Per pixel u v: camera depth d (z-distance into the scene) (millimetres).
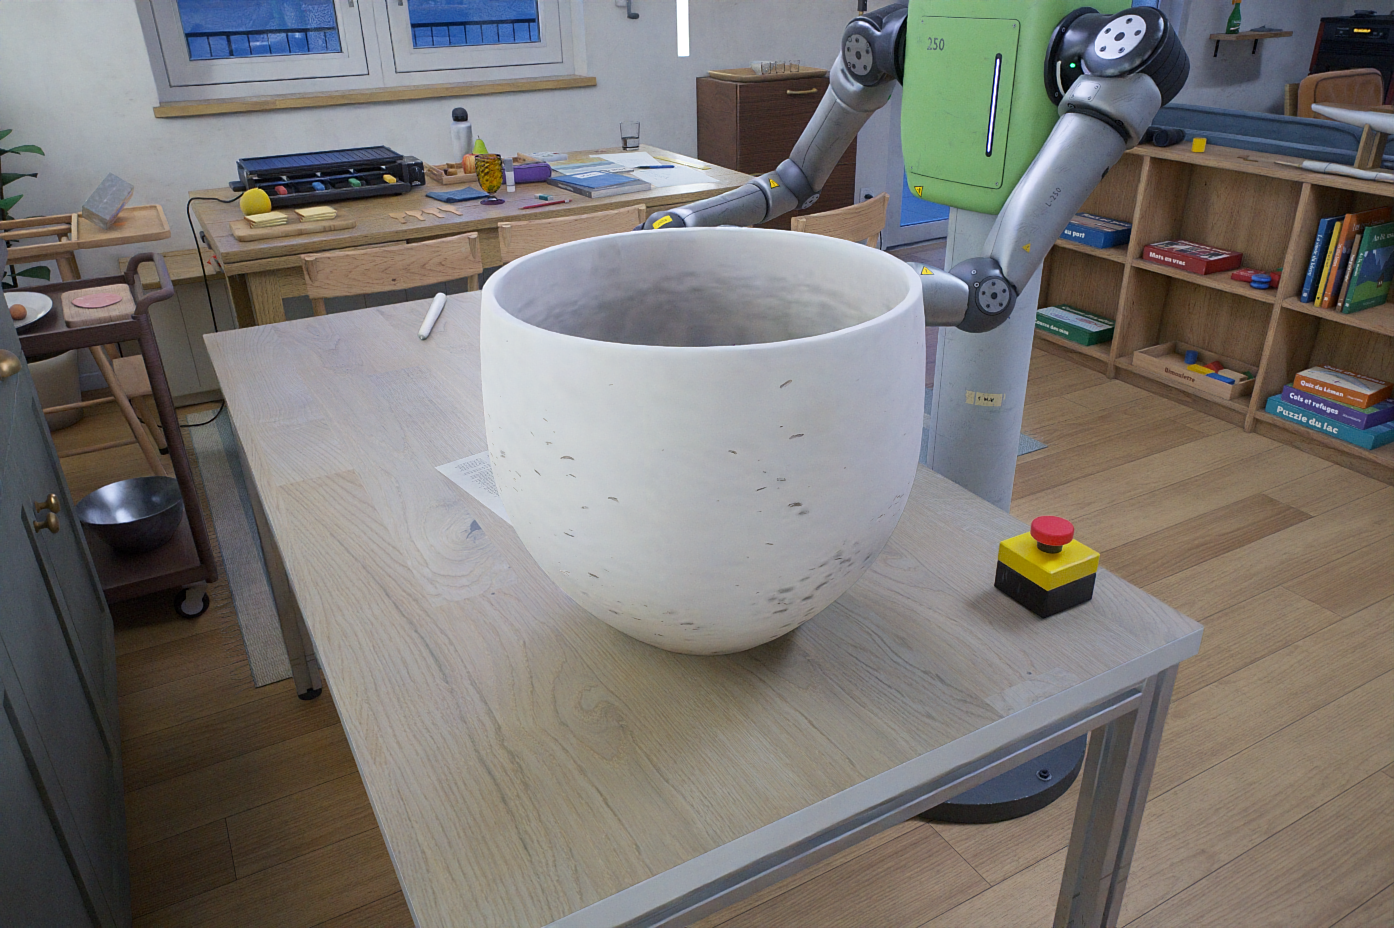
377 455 1338
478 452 1341
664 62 4319
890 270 911
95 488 3003
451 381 1573
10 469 1494
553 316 996
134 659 2250
